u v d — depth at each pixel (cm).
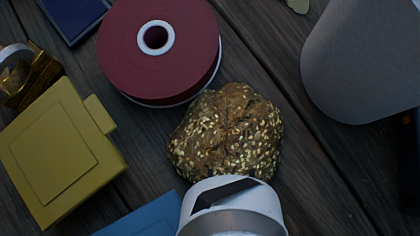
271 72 37.4
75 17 38.1
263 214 20.8
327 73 28.9
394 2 15.3
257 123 32.8
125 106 37.7
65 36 38.1
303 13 37.4
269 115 33.6
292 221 35.2
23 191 30.4
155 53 34.0
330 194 35.3
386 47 18.4
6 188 37.3
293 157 36.1
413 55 16.6
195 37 34.1
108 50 34.4
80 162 30.3
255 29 38.0
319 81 31.6
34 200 30.2
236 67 37.6
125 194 36.5
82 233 36.2
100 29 34.8
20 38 39.6
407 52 16.9
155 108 37.5
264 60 37.5
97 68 38.4
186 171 34.3
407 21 15.1
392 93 22.2
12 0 40.5
